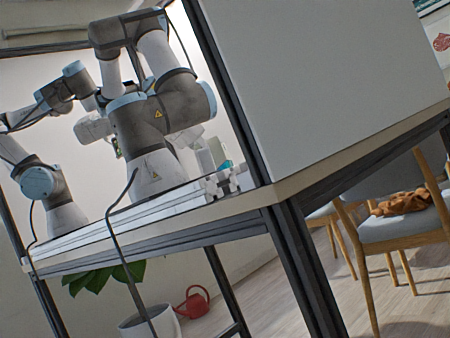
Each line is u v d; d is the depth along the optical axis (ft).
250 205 1.898
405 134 2.851
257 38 1.938
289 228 1.827
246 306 9.294
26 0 9.650
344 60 2.434
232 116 1.822
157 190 2.634
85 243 3.337
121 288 9.570
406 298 6.429
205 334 8.525
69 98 4.011
